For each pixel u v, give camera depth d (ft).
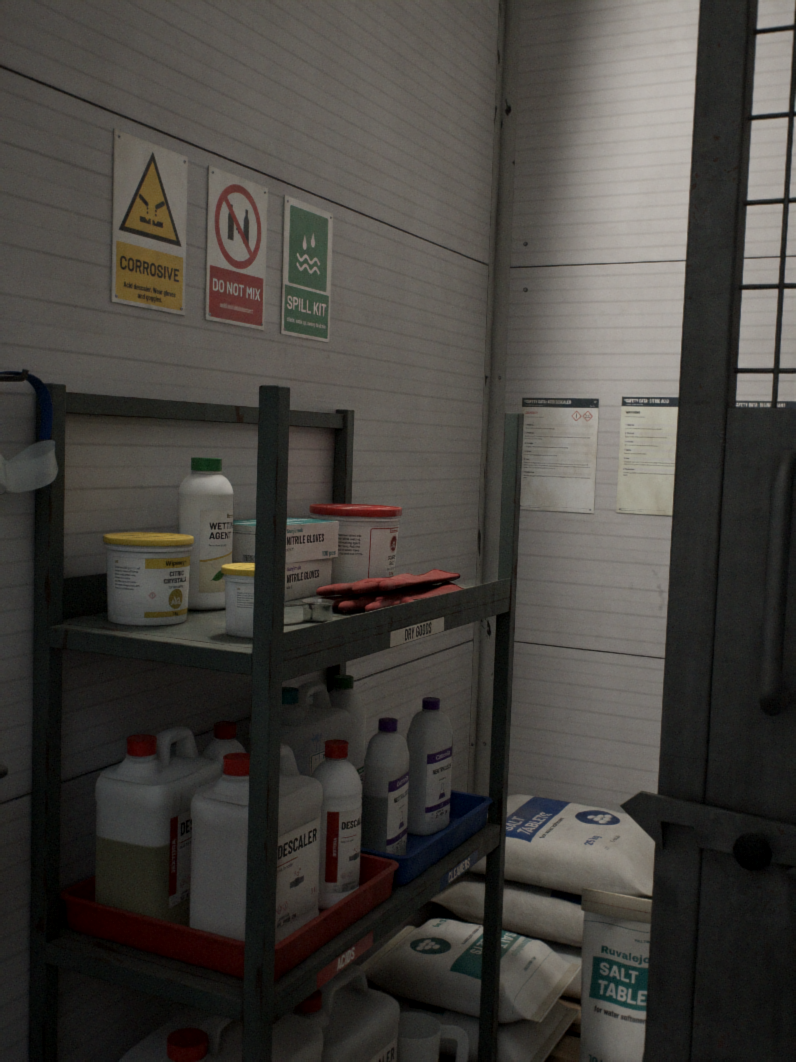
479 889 9.197
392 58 8.242
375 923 5.876
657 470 9.628
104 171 5.660
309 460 7.576
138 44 5.821
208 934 5.204
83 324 5.598
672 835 2.365
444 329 9.332
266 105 6.869
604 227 9.735
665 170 9.483
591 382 9.854
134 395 5.969
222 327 6.618
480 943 8.372
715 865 2.329
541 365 10.046
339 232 7.733
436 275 9.131
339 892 5.911
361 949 5.751
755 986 2.306
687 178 9.407
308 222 7.354
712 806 2.303
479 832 7.257
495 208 10.110
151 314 6.048
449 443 9.566
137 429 6.008
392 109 8.292
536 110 9.948
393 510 7.189
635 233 9.620
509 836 9.107
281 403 4.758
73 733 5.722
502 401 10.220
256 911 4.914
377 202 8.181
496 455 10.272
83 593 5.673
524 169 10.024
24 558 5.349
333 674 7.915
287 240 7.149
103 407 5.632
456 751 10.128
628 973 7.647
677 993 2.377
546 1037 8.086
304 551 6.585
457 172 9.360
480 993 7.544
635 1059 7.452
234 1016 4.994
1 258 5.107
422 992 8.035
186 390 6.356
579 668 10.032
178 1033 5.614
